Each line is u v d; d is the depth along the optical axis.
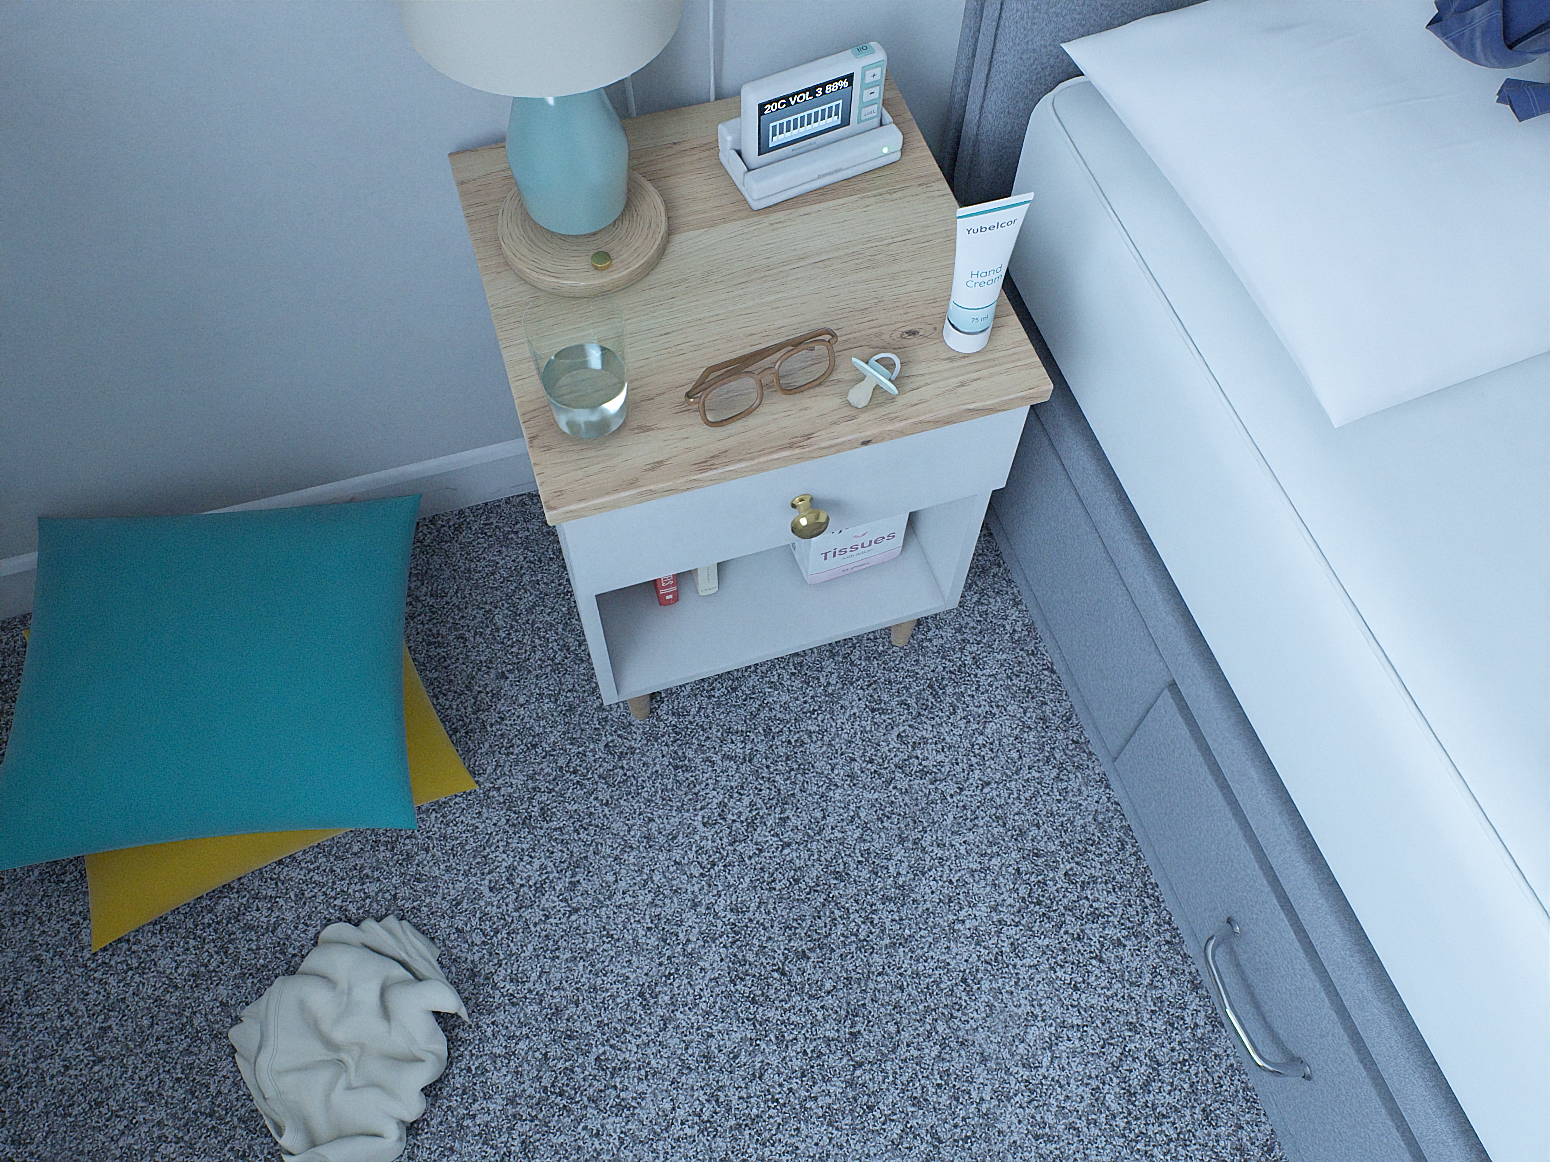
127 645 1.246
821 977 1.339
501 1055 1.295
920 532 1.421
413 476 1.534
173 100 1.048
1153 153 1.042
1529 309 0.917
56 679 1.245
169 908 1.310
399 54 1.074
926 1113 1.278
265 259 1.210
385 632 1.314
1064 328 1.205
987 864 1.405
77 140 1.053
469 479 1.570
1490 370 0.943
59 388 1.268
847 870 1.397
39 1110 1.262
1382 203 0.934
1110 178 1.105
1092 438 1.249
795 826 1.420
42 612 1.292
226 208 1.150
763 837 1.413
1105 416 1.170
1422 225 0.923
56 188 1.084
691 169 1.138
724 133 1.104
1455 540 0.918
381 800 1.234
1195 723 1.176
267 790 1.213
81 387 1.275
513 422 1.526
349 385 1.387
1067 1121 1.278
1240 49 1.019
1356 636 0.902
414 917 1.362
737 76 1.199
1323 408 0.915
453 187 1.206
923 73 1.267
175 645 1.246
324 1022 1.270
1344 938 1.016
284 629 1.270
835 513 1.111
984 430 1.071
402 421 1.463
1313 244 0.938
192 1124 1.259
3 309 1.170
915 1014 1.324
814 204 1.121
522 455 1.562
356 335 1.328
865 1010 1.324
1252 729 1.100
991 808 1.437
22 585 1.481
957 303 1.000
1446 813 0.849
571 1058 1.295
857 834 1.417
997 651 1.534
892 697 1.500
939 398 1.019
